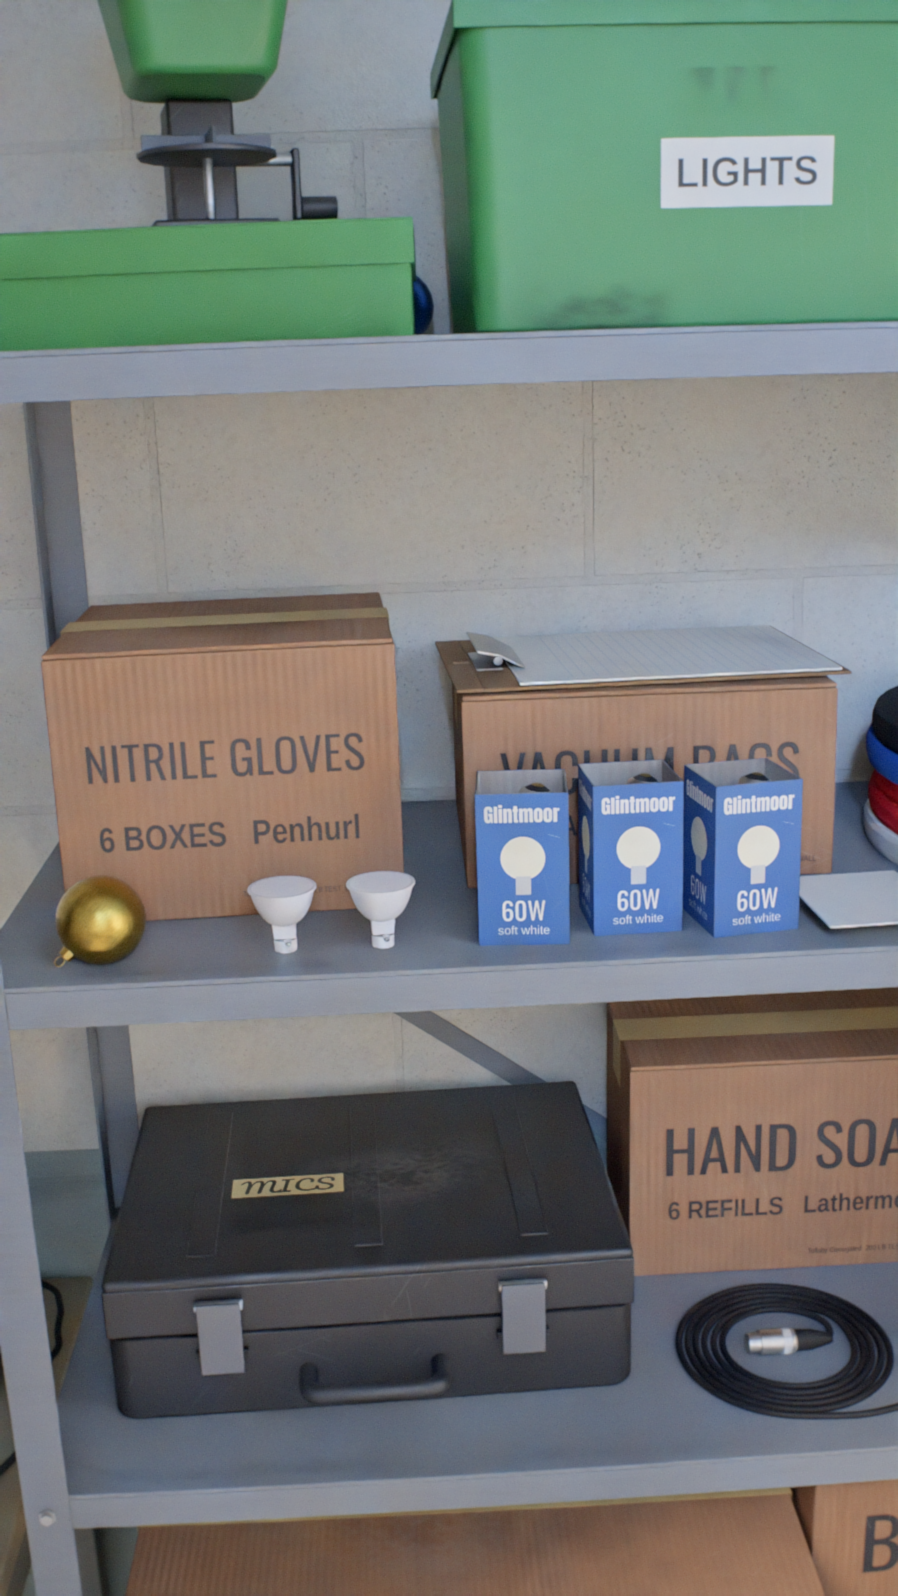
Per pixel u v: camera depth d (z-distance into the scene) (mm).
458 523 1448
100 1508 1195
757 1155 1428
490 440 1429
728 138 1036
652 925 1140
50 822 1507
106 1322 1248
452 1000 1094
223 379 975
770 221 1054
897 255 1066
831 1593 1462
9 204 1356
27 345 1057
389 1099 1541
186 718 1162
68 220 1361
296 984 1085
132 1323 1250
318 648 1156
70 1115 1591
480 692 1222
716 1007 1524
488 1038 1588
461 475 1436
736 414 1432
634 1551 1389
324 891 1207
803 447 1443
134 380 973
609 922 1136
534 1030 1588
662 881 1131
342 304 1052
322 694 1165
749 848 1113
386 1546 1407
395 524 1446
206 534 1440
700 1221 1445
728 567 1470
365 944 1138
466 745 1219
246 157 1081
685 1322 1377
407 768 1509
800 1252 1457
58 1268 1638
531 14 1002
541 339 977
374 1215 1324
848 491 1456
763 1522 1418
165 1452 1238
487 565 1460
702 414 1431
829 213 1055
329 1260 1263
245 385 976
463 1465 1212
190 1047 1576
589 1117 1610
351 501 1438
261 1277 1248
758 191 1047
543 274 1056
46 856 1516
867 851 1309
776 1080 1409
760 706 1217
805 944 1107
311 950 1130
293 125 1349
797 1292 1415
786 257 1062
